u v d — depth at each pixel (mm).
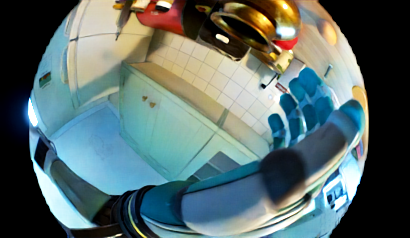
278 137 85
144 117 668
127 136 962
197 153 635
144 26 481
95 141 1022
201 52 624
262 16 71
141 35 531
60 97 469
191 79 751
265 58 468
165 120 602
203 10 260
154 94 537
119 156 1128
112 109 1512
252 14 74
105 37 303
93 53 304
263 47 141
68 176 66
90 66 342
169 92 492
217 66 633
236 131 587
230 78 639
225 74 638
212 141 521
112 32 318
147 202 51
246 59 535
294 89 60
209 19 212
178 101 495
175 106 516
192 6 260
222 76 653
